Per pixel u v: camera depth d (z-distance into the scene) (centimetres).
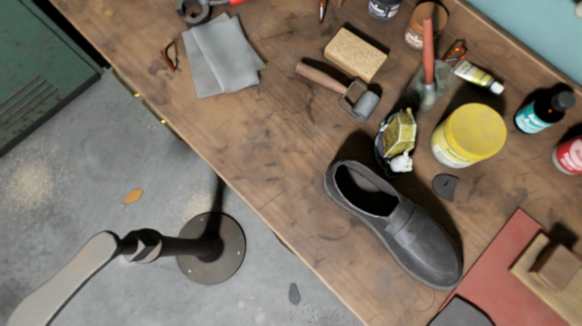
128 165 128.5
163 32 71.8
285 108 67.3
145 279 118.2
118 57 70.3
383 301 58.2
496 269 59.0
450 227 61.3
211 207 124.4
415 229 53.6
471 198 62.6
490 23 63.3
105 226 122.8
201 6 71.8
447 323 56.4
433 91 63.0
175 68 69.6
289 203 62.5
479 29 65.2
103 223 123.1
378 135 64.5
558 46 58.3
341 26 71.9
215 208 124.1
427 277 55.6
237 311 115.4
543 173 63.7
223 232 119.5
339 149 65.1
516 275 57.6
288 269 118.7
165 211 124.1
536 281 57.2
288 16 72.6
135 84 68.8
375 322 57.4
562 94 56.5
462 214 61.8
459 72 68.0
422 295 58.4
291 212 62.1
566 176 63.5
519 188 63.0
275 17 72.5
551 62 61.3
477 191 62.9
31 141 131.1
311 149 65.1
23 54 103.2
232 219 121.9
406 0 73.4
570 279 53.9
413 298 58.3
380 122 66.4
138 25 72.2
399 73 69.1
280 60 70.0
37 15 98.1
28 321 49.7
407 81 68.6
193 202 124.7
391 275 59.2
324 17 72.5
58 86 120.6
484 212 61.9
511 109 66.9
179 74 69.3
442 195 62.2
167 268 119.0
